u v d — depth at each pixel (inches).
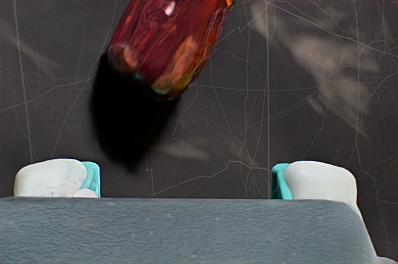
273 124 12.61
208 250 3.11
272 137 12.63
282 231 3.22
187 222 3.27
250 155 12.51
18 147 11.04
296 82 12.68
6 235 3.17
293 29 12.55
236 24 12.14
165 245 3.13
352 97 13.14
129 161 11.72
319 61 12.81
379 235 13.72
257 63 12.37
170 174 12.01
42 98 11.09
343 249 3.12
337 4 12.82
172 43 10.69
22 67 10.93
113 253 3.09
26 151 11.09
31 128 11.08
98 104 11.43
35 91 11.04
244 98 12.35
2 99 10.87
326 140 13.04
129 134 11.67
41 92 11.08
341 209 3.37
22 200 3.40
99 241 3.15
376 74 13.28
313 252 3.10
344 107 13.10
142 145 11.77
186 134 12.03
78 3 11.13
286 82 12.61
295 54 12.62
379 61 13.28
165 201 3.41
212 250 3.11
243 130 12.41
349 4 12.91
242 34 12.21
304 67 12.71
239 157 12.44
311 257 3.07
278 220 3.28
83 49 11.24
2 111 10.89
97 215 3.30
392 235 13.83
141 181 11.83
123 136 11.64
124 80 10.88
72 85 11.24
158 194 11.97
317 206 3.37
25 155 11.09
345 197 6.52
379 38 13.22
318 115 12.92
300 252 3.10
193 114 12.04
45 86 11.09
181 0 10.73
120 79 10.95
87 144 11.43
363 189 13.46
